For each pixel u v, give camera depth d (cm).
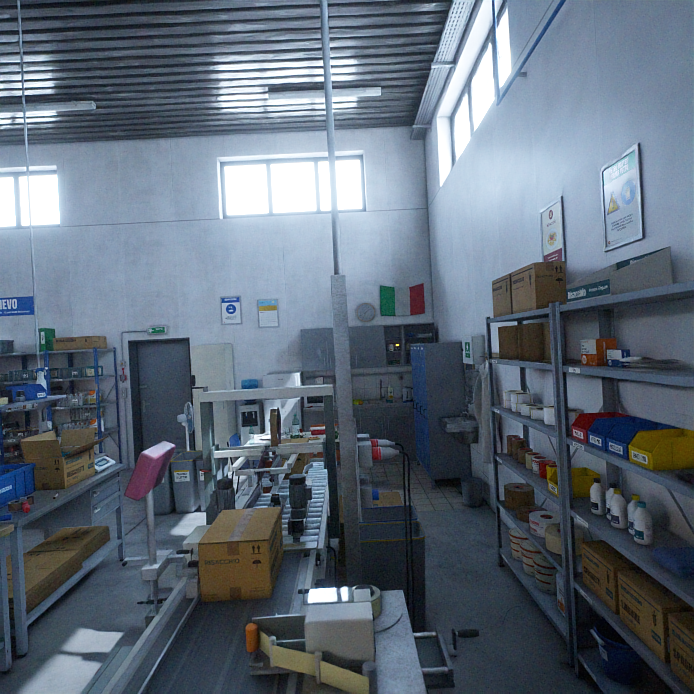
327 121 245.2
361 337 726.9
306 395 293.2
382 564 288.5
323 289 759.4
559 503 257.4
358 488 230.1
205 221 757.2
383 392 760.7
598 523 225.8
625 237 238.6
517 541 349.5
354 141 759.5
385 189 760.2
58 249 754.9
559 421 254.2
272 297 758.6
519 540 348.3
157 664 153.3
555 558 271.8
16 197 773.1
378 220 760.1
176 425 783.3
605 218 255.6
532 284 290.6
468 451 573.7
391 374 760.7
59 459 350.6
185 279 757.1
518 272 312.5
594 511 237.7
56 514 371.1
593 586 233.3
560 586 279.1
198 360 707.4
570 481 249.1
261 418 744.5
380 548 288.1
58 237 754.8
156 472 194.5
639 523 201.1
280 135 758.3
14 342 754.4
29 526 370.9
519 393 346.1
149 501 195.8
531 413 306.6
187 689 145.5
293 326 759.0
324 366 726.4
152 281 756.5
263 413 758.7
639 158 224.4
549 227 324.2
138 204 756.1
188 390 783.4
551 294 287.3
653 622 187.1
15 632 288.1
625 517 218.1
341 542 355.3
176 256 756.8
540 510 334.3
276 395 293.0
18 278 754.3
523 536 349.3
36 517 308.0
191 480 533.3
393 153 760.2
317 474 386.1
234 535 202.0
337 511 294.5
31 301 754.1
